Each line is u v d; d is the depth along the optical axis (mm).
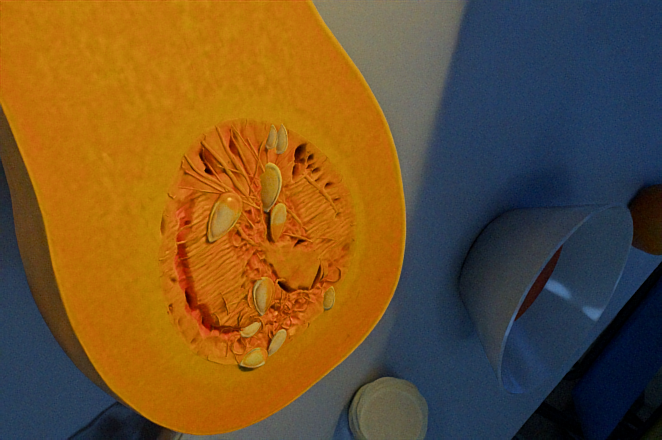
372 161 346
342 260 350
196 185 302
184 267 308
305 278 340
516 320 680
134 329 299
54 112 264
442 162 555
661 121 774
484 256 613
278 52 307
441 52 500
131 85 277
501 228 618
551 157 657
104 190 280
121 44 271
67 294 281
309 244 338
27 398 403
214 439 523
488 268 605
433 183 559
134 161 284
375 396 602
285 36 307
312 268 341
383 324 599
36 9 253
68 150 269
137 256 293
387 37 461
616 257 668
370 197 350
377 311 368
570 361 904
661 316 2073
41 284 287
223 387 328
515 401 846
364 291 361
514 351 665
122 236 288
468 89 537
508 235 607
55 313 288
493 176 609
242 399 335
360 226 351
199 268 310
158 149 288
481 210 620
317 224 338
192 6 283
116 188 282
